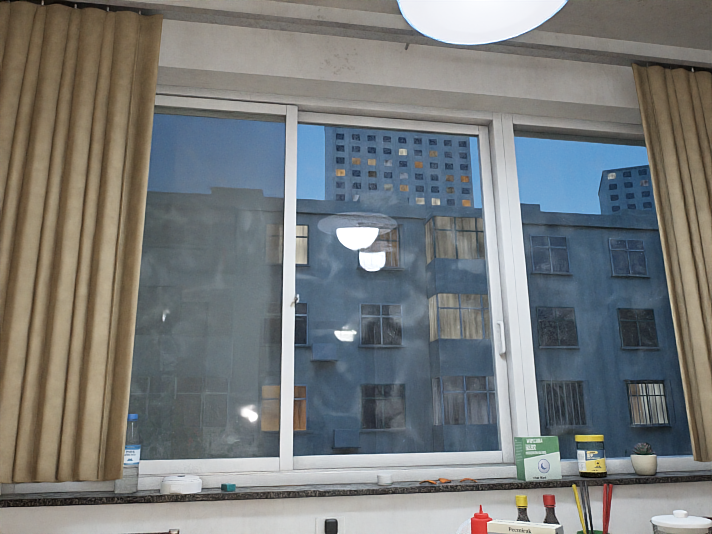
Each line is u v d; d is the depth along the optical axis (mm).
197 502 1620
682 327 1937
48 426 1496
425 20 1468
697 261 1992
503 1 1396
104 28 1823
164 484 1614
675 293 1962
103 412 1543
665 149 2084
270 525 1638
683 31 2265
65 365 1554
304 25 1946
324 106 2131
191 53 1964
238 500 1640
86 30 1798
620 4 2112
